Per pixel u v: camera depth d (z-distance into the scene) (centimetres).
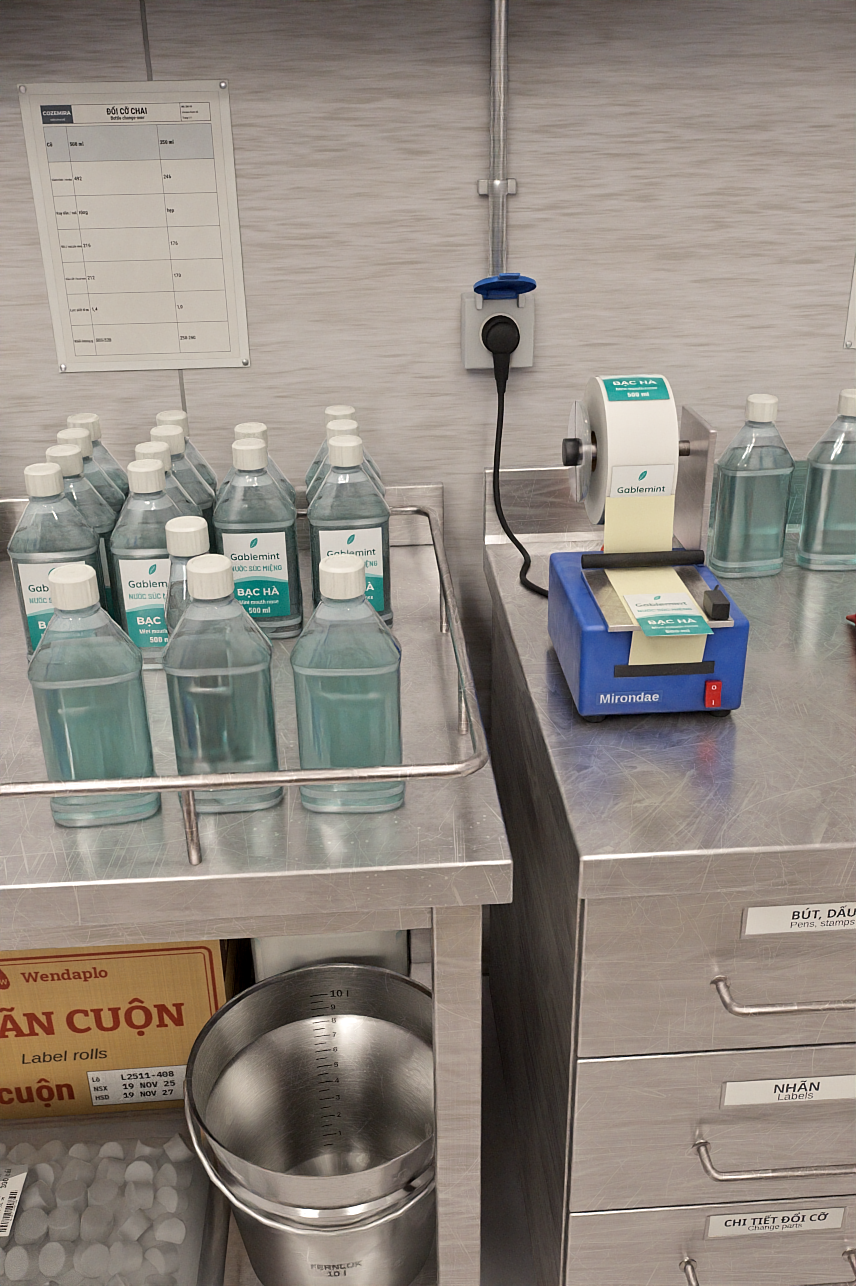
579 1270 113.1
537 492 147.4
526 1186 141.2
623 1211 110.2
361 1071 138.9
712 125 137.6
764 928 96.7
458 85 134.2
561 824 97.2
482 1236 157.6
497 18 129.0
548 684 115.0
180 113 133.5
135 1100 145.9
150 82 132.0
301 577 141.4
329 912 94.5
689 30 133.3
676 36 133.4
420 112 135.2
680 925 96.1
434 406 149.7
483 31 132.1
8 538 146.9
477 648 164.5
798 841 90.5
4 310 141.7
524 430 151.7
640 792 97.1
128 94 132.3
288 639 125.5
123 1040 141.7
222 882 88.1
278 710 111.1
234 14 129.9
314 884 88.6
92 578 87.3
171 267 140.4
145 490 112.1
